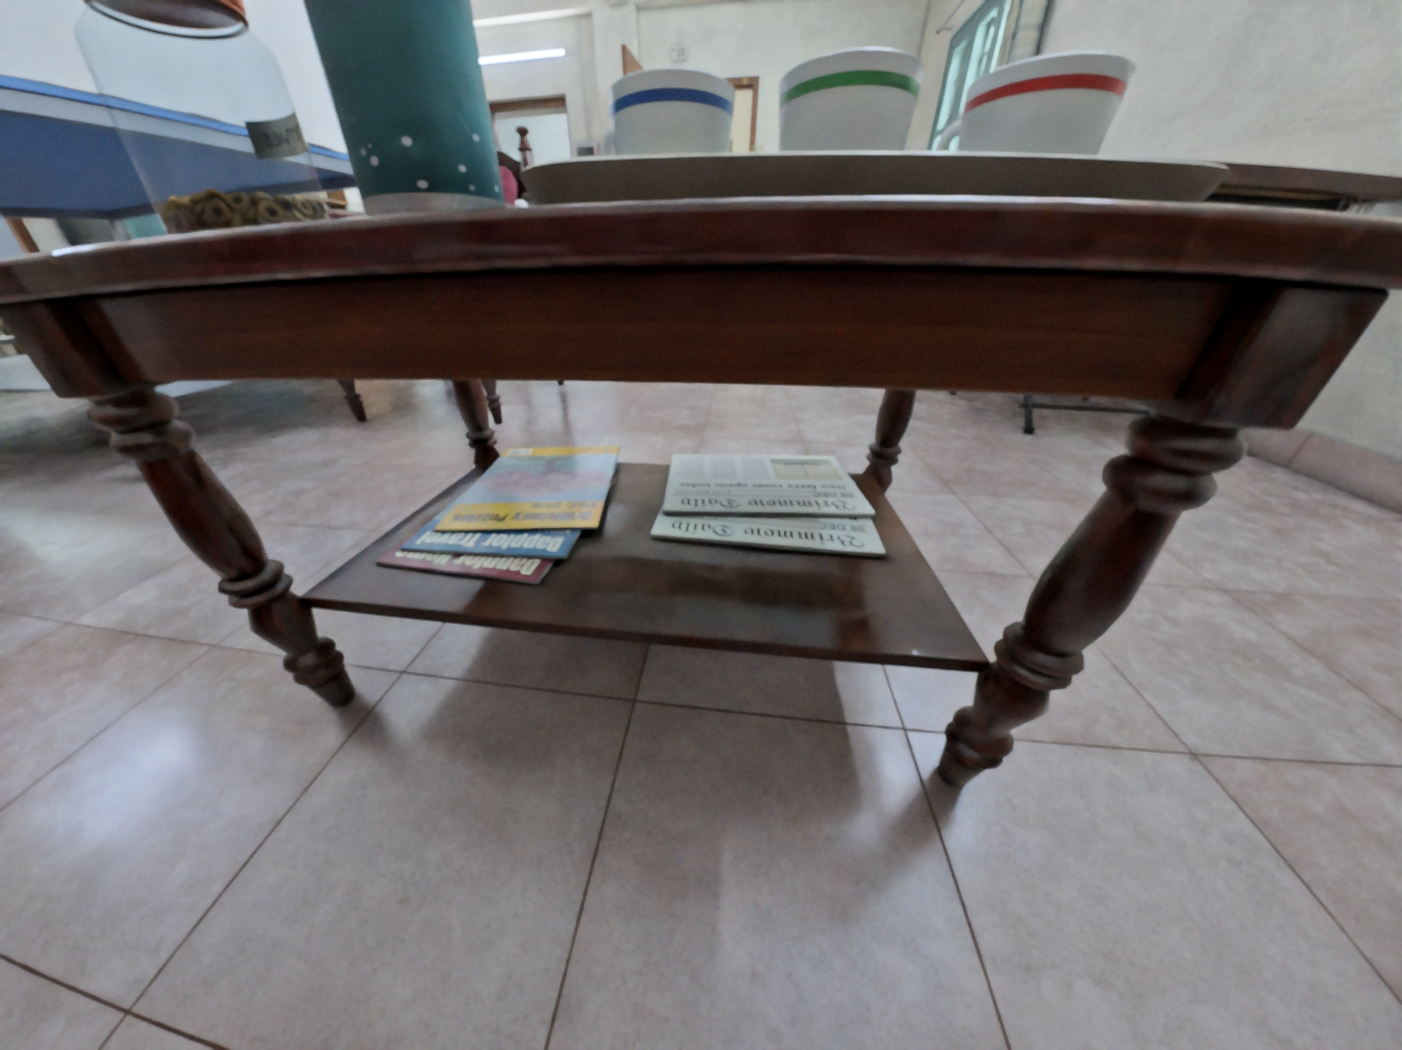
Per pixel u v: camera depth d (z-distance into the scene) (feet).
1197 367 0.579
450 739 1.403
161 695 1.534
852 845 1.130
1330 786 1.197
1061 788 1.241
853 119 0.629
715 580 1.363
